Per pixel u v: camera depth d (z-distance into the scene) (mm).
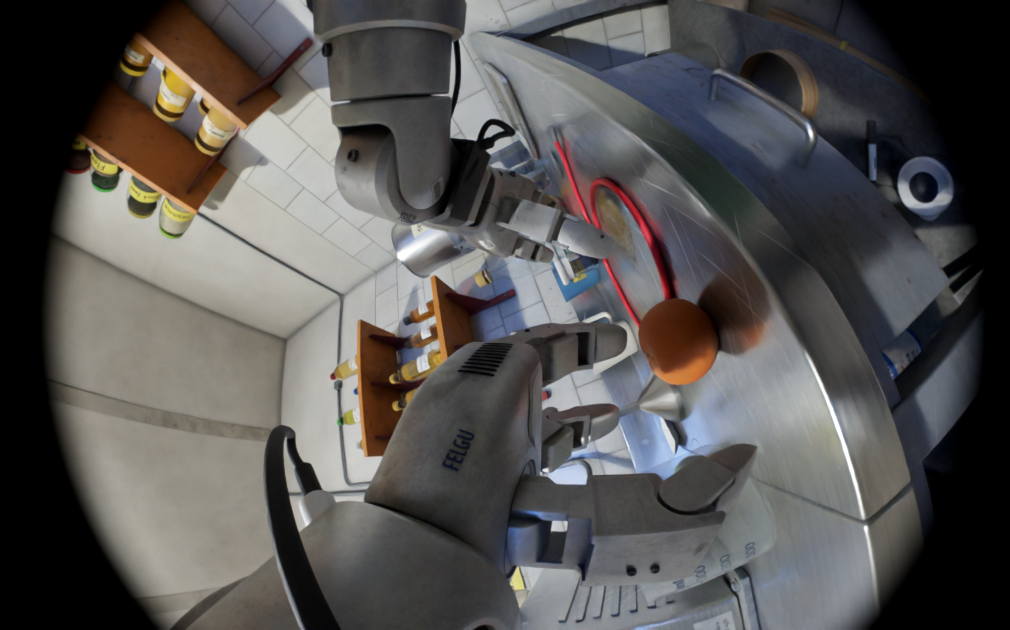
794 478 88
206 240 707
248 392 1106
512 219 209
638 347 489
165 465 514
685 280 178
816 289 77
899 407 54
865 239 91
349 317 1243
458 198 141
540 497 62
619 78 244
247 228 777
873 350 73
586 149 255
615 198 251
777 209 125
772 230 94
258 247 874
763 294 94
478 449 58
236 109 322
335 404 1072
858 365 59
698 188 118
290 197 770
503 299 902
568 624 228
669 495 56
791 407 89
